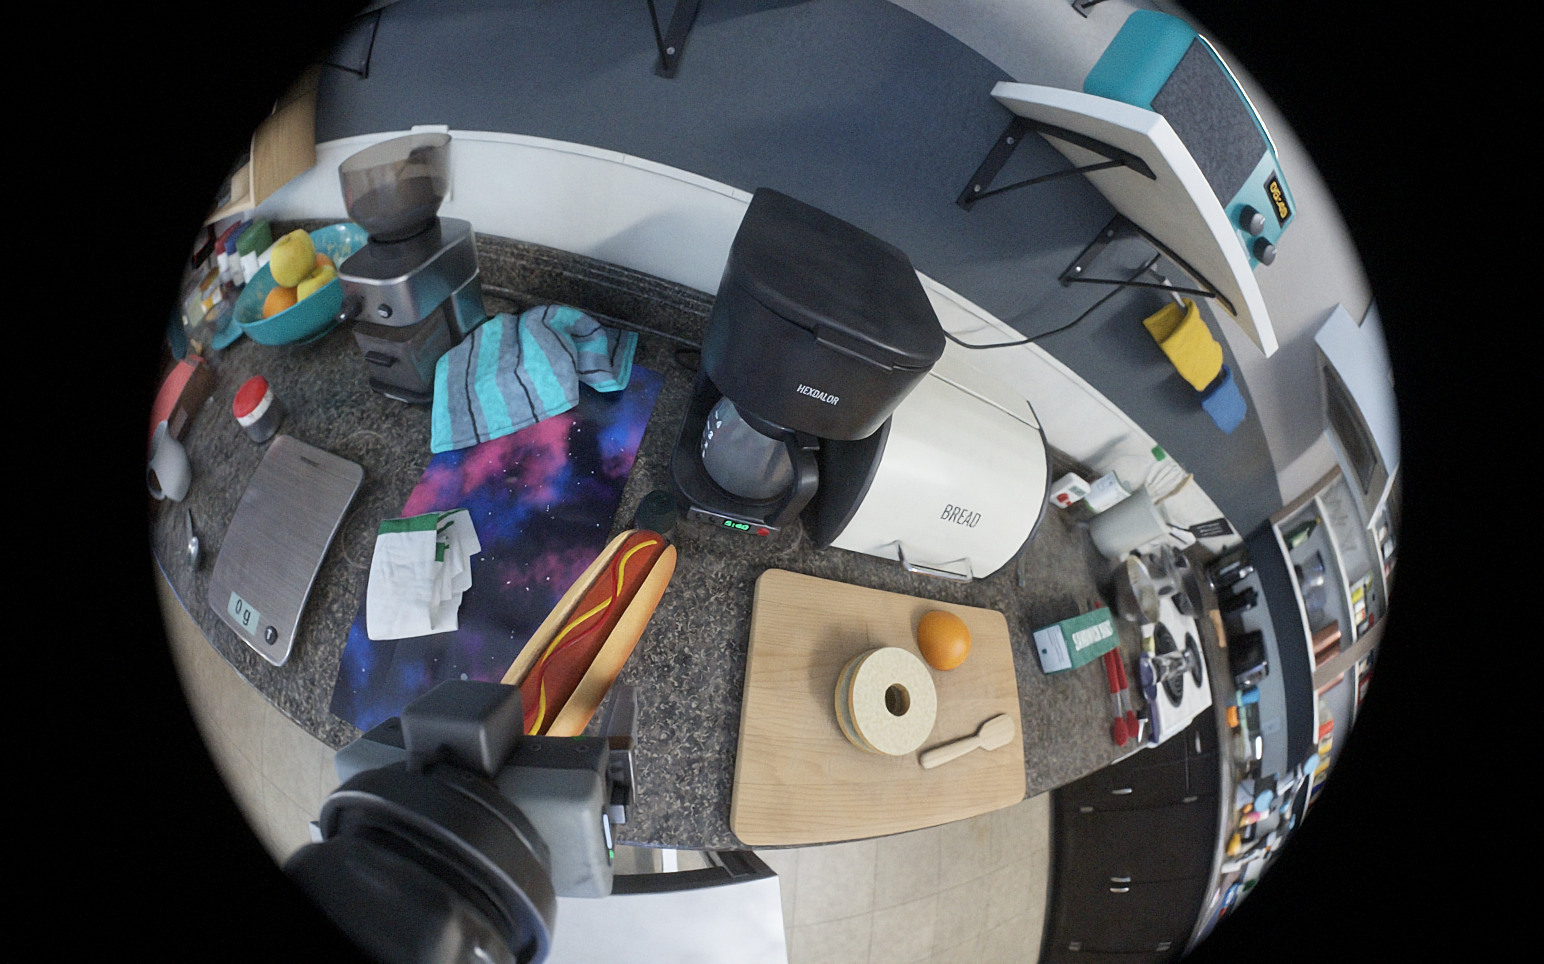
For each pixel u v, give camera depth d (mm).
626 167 357
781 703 315
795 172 362
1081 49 173
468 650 250
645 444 429
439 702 68
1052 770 384
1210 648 841
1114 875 724
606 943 167
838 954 706
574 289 475
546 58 232
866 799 289
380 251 216
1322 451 499
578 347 436
